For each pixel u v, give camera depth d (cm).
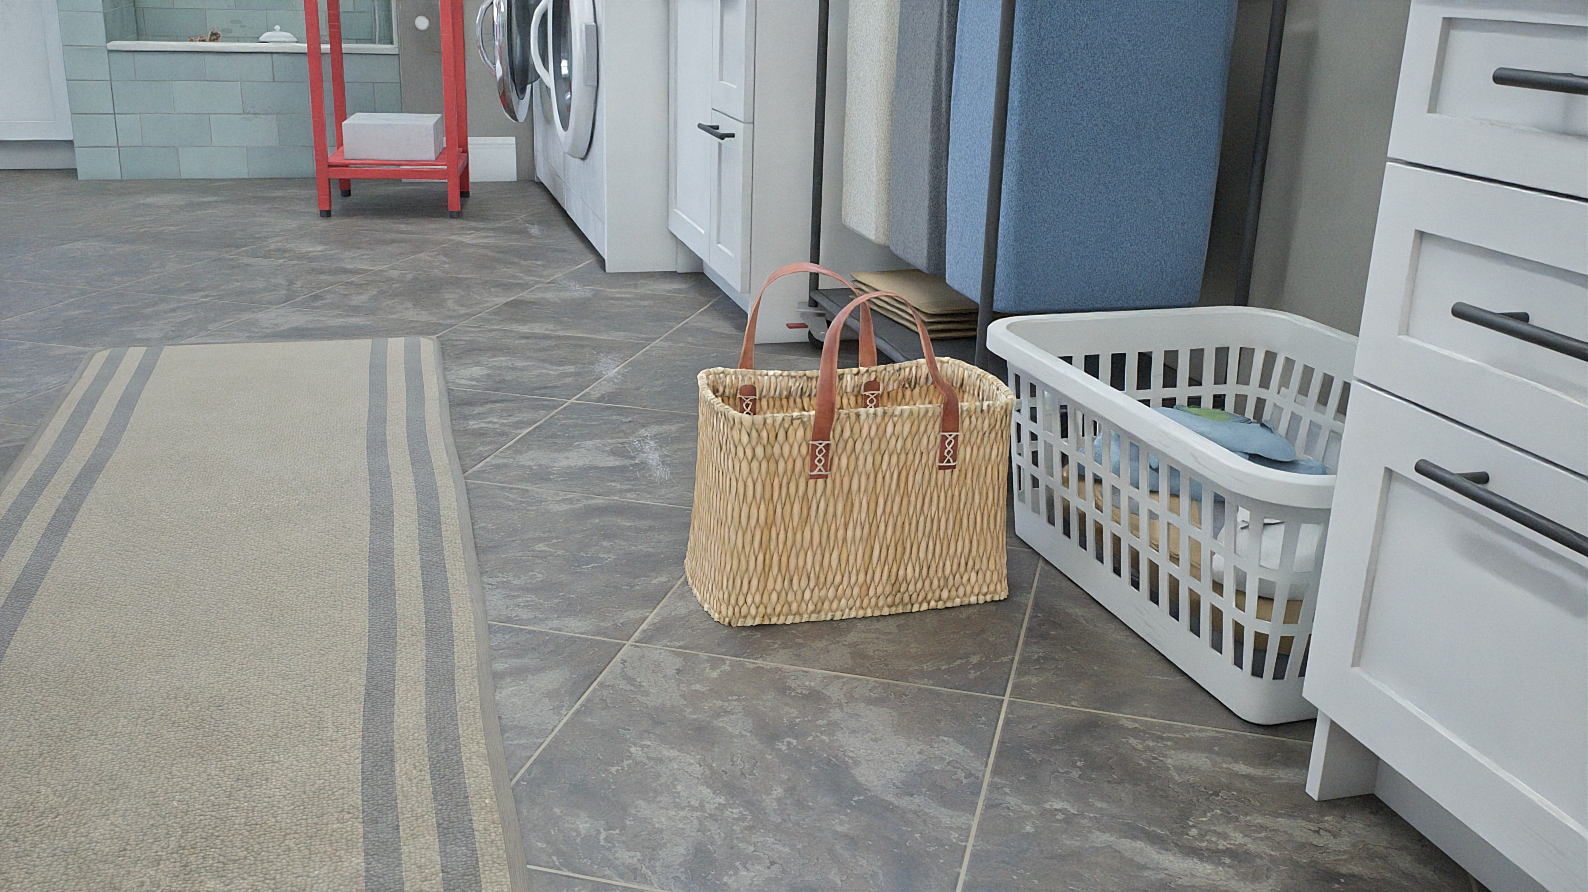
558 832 124.7
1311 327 190.7
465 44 459.0
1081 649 161.2
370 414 232.7
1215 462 138.1
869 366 180.2
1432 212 111.1
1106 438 163.0
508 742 138.6
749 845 123.8
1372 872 122.7
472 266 345.4
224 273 330.0
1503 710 108.1
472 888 116.2
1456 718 112.9
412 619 162.3
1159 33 198.1
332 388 245.8
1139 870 122.0
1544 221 100.6
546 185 450.1
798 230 279.5
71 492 196.3
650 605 168.7
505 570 177.0
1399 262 115.0
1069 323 191.0
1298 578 138.4
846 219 267.9
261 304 302.9
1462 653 111.9
